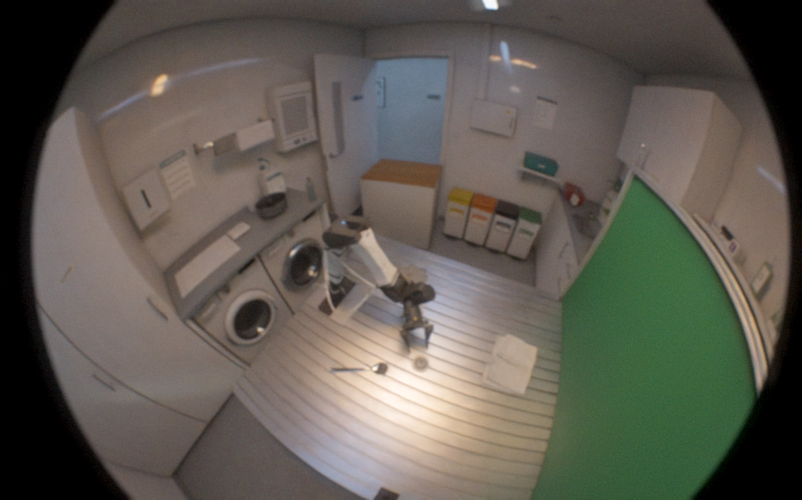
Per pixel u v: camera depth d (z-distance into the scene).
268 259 1.275
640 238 0.397
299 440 0.429
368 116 2.318
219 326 0.956
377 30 1.691
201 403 0.722
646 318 0.293
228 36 0.666
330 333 0.751
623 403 0.238
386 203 2.221
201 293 0.794
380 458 0.424
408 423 0.519
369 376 0.637
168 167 0.742
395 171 2.236
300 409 0.513
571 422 0.381
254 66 1.003
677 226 0.242
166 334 0.567
